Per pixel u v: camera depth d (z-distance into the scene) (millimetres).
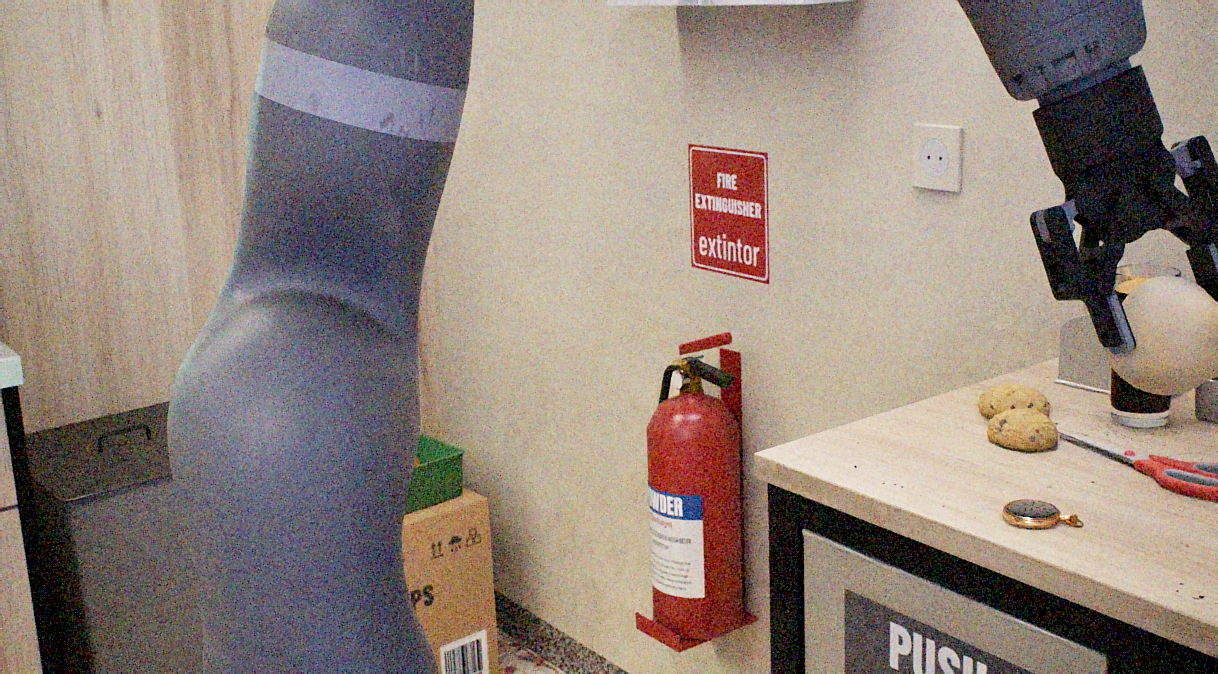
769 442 2336
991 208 1879
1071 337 1595
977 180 1890
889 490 1325
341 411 884
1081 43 898
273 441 868
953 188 1914
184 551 2450
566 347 2796
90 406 2770
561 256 2755
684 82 2356
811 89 2116
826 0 1926
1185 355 933
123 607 2400
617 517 2751
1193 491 1269
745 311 2329
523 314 2909
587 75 2580
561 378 2831
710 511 2310
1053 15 897
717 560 2334
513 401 3004
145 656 2444
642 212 2514
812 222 2163
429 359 3211
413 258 964
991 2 917
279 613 897
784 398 2286
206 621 931
